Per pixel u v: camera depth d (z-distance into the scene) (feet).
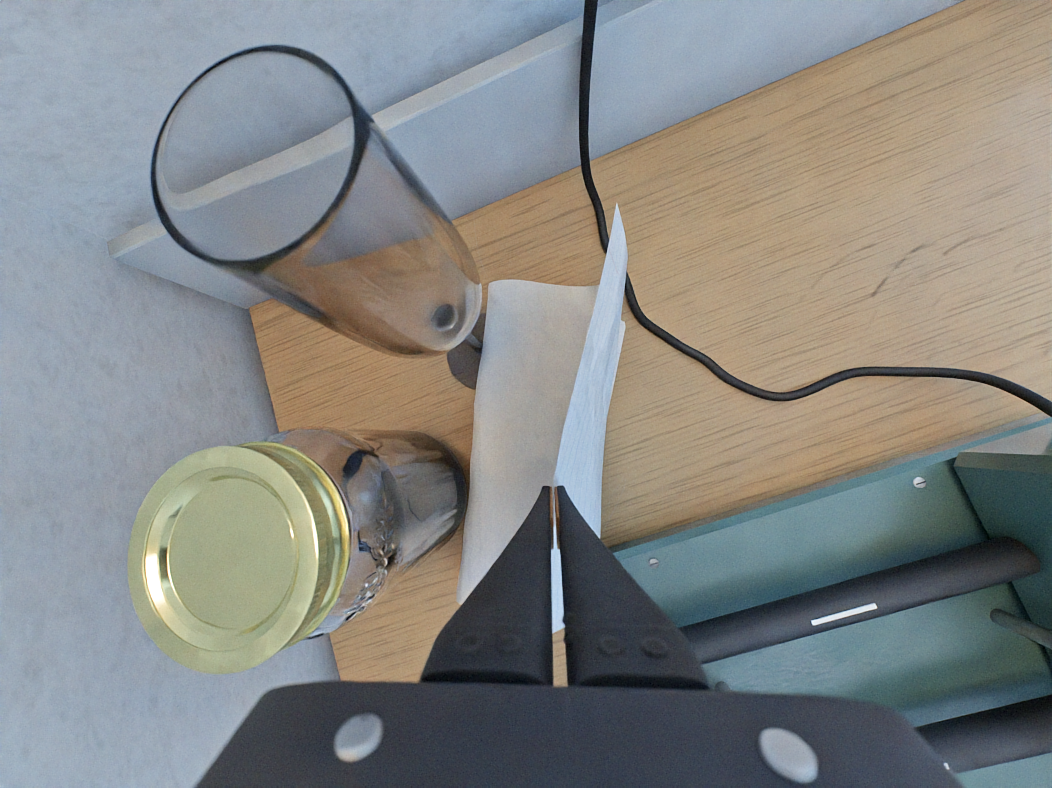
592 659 0.229
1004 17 0.873
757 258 0.904
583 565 0.342
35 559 0.588
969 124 0.862
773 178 0.916
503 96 0.732
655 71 0.792
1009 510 0.631
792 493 0.789
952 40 0.885
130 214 0.828
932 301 0.839
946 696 0.685
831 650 0.719
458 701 0.186
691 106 0.922
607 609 0.274
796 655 0.727
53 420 0.666
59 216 0.780
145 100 0.642
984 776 0.665
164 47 0.586
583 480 0.728
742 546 0.759
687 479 0.879
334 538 0.455
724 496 0.864
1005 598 0.686
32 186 0.710
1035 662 0.670
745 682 0.735
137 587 0.451
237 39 0.606
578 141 0.909
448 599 0.935
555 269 0.976
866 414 0.836
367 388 1.023
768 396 0.852
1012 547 0.623
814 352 0.865
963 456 0.691
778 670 0.729
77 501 0.659
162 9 0.547
